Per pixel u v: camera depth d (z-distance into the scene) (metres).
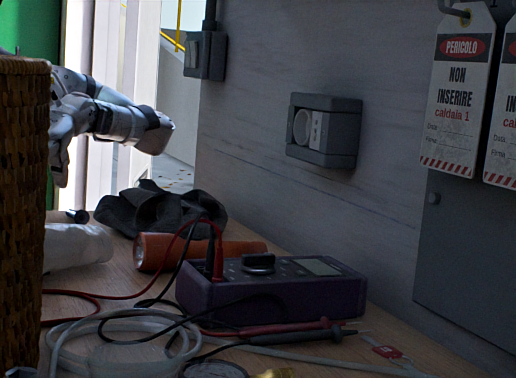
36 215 0.506
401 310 0.759
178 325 0.640
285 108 1.018
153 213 1.003
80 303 0.720
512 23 0.562
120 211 1.036
